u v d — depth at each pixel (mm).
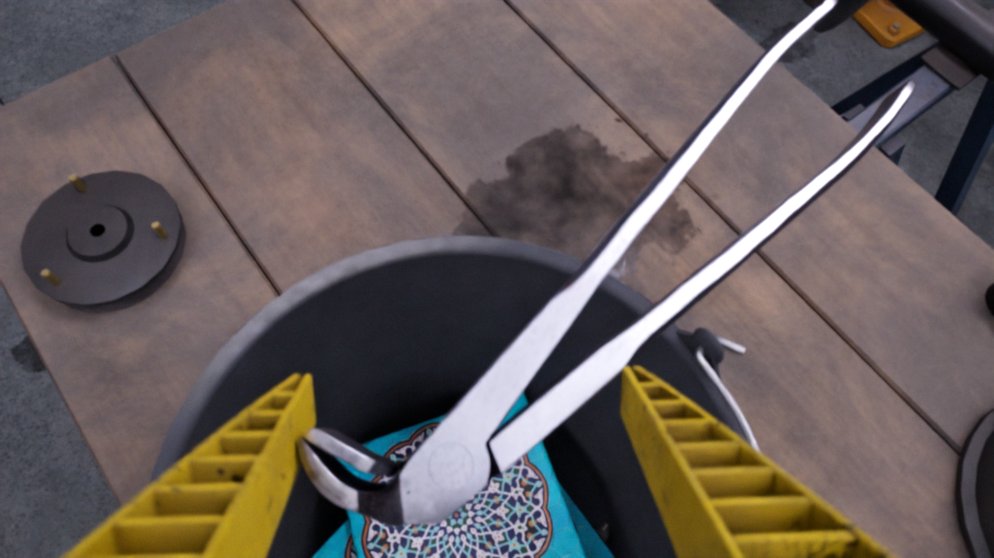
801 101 794
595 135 762
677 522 149
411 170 733
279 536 498
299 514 536
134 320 651
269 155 733
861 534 123
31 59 1838
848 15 1136
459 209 716
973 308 694
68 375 627
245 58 784
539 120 767
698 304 683
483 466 191
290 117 754
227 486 141
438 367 546
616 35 822
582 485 597
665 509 158
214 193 711
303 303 383
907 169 1817
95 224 652
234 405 386
